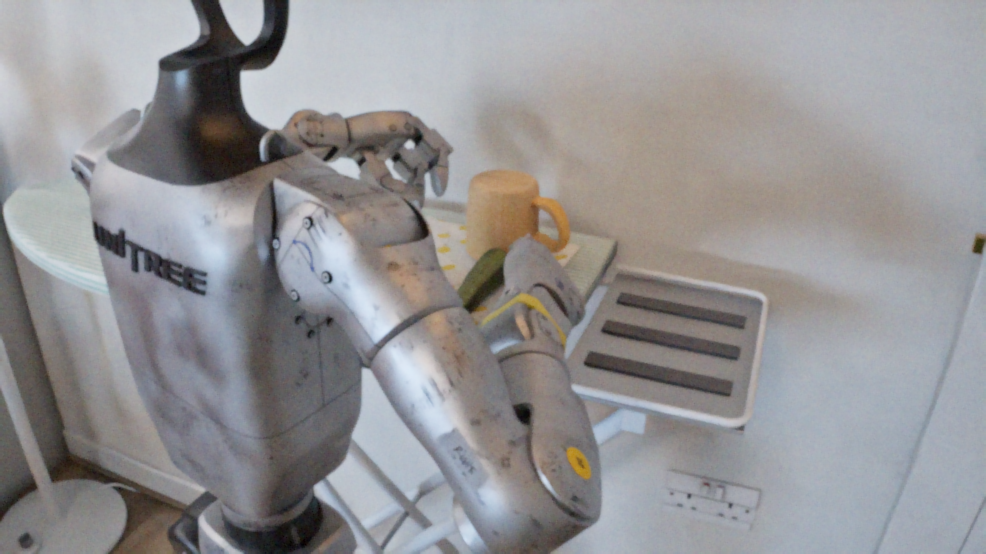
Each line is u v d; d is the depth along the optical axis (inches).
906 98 32.52
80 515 64.24
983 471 30.44
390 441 54.23
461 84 40.74
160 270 19.59
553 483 15.96
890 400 38.84
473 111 41.15
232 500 23.37
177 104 19.02
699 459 45.05
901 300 36.46
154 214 19.06
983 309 28.10
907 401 38.47
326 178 18.75
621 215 40.47
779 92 34.74
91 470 71.68
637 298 35.58
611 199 40.30
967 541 31.99
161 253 19.28
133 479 69.83
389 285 16.90
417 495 47.43
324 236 17.02
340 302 17.24
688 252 39.90
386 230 17.89
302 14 42.49
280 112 45.90
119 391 65.30
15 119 56.06
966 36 30.31
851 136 34.25
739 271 39.24
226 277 18.41
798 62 33.82
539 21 37.69
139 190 19.36
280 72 44.69
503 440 16.16
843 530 43.29
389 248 17.26
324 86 43.97
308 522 26.20
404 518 45.71
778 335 39.86
